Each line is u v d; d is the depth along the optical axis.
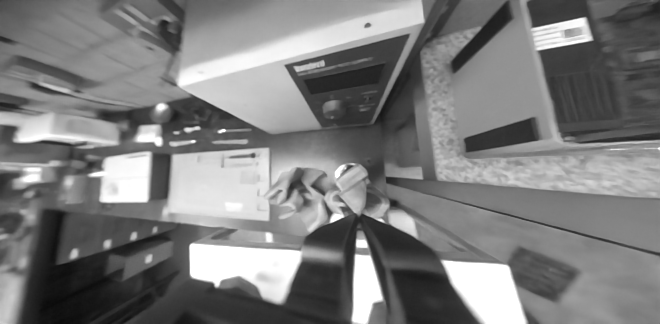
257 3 0.157
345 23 0.125
